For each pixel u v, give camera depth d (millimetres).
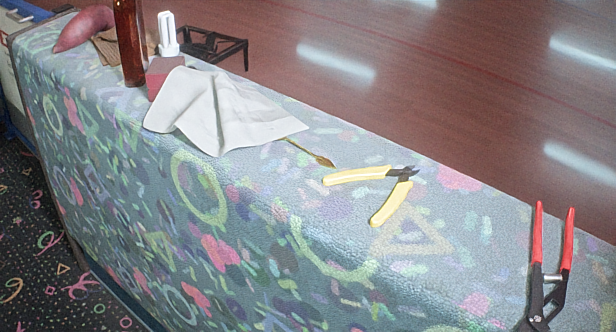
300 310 706
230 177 677
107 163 953
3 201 1928
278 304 742
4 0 1558
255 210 658
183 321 1101
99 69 932
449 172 674
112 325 1467
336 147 720
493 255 546
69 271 1640
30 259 1670
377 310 584
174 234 880
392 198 617
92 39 1030
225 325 932
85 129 959
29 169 2118
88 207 1195
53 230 1804
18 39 1103
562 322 459
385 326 589
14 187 2008
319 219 604
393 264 547
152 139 769
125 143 846
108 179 991
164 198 836
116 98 839
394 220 598
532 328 447
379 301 573
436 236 575
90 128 936
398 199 615
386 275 548
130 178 902
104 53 966
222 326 946
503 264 534
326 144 726
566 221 572
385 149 717
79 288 1581
